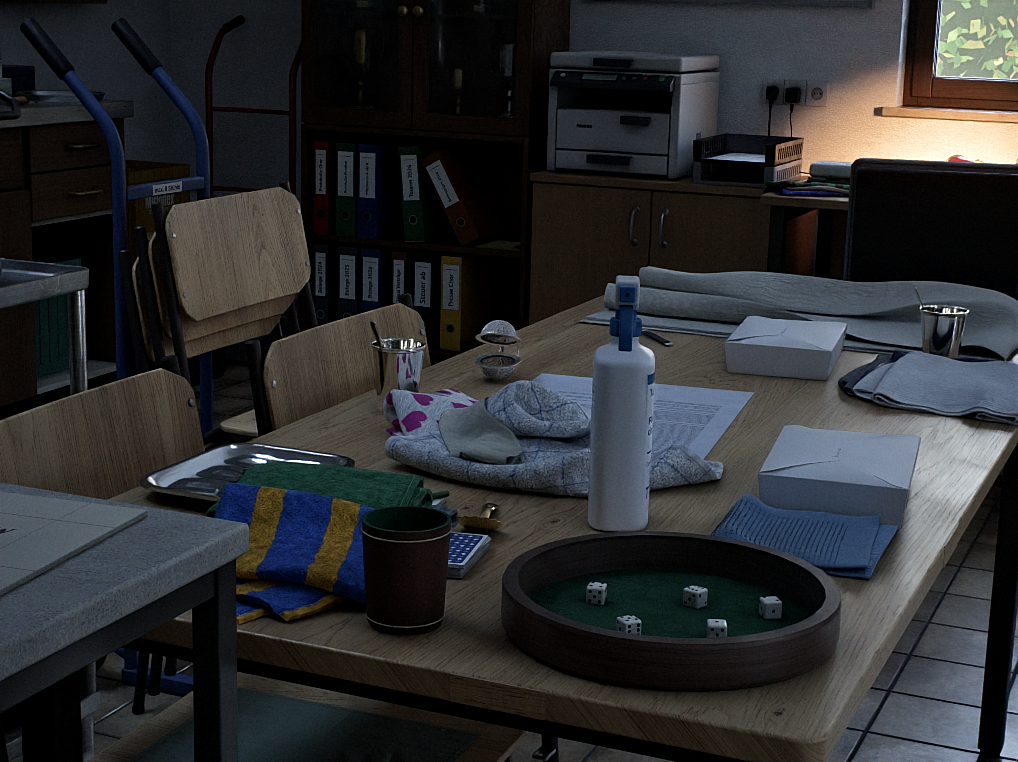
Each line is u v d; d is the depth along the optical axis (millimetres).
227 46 6247
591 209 5275
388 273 5860
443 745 1881
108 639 1149
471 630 1409
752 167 5403
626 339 1629
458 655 1354
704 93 5362
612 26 5649
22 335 4799
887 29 5297
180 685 3088
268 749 1859
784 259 4782
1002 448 2042
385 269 5837
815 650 1335
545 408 1919
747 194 5061
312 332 2294
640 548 1544
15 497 1312
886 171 4078
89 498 1332
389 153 5801
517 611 1362
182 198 6021
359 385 2395
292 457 1877
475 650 1366
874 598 1511
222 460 1876
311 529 1519
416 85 5603
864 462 1771
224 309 2987
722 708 1266
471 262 5750
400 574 1377
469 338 5804
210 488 1787
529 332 2674
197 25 6281
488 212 5775
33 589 1128
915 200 4084
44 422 1834
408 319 2507
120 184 2942
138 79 6189
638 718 1263
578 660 1311
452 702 1396
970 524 4265
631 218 5183
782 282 2886
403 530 1438
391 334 2472
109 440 1935
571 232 5316
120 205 2949
